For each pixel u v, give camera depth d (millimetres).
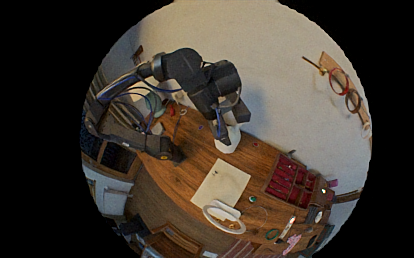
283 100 229
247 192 319
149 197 865
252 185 333
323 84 99
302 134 272
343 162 148
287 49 99
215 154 400
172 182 327
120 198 454
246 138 442
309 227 189
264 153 403
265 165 374
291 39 67
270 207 277
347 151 112
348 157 111
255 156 396
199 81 121
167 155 256
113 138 99
